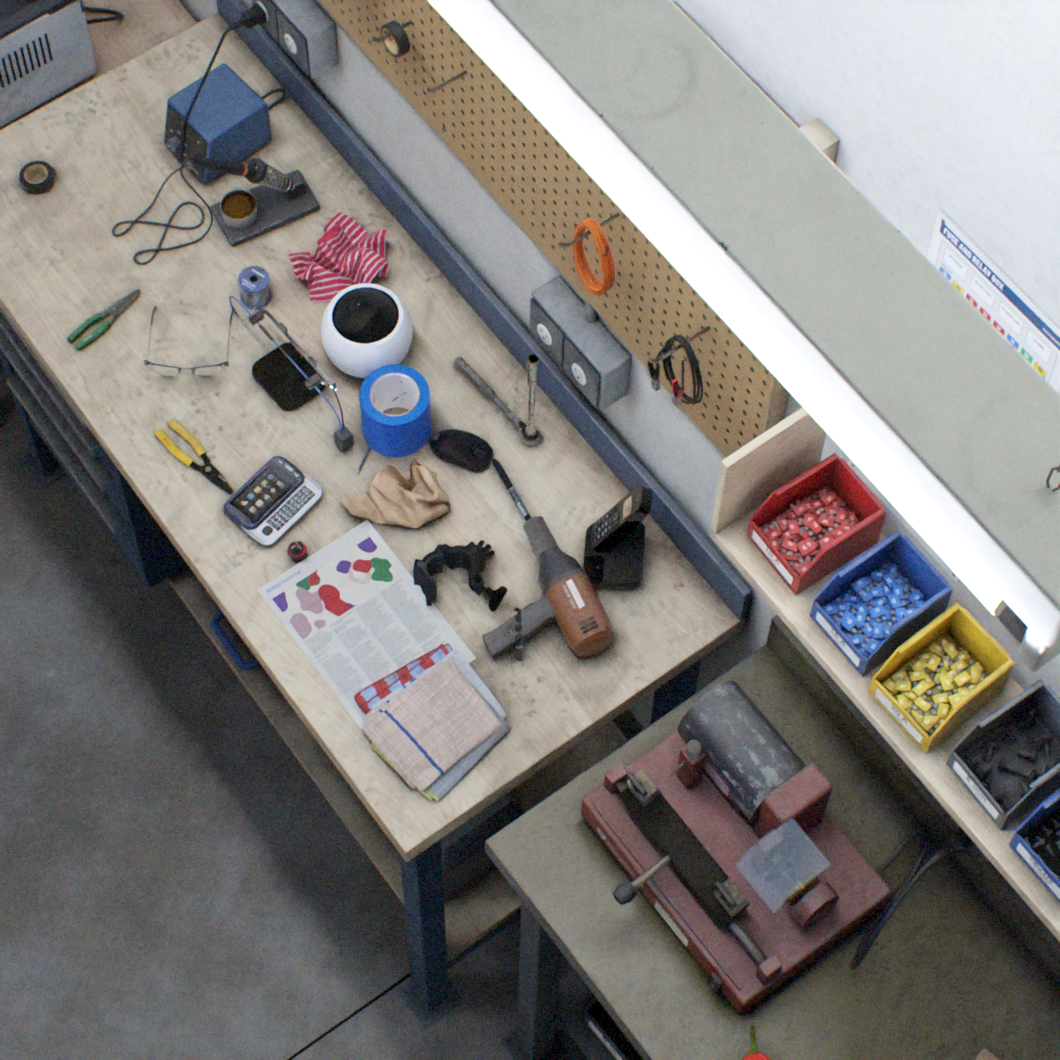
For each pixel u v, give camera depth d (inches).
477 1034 160.15
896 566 111.89
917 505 56.97
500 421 143.82
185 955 162.68
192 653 174.89
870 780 131.00
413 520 139.50
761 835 125.60
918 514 57.93
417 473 140.05
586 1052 151.64
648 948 125.69
